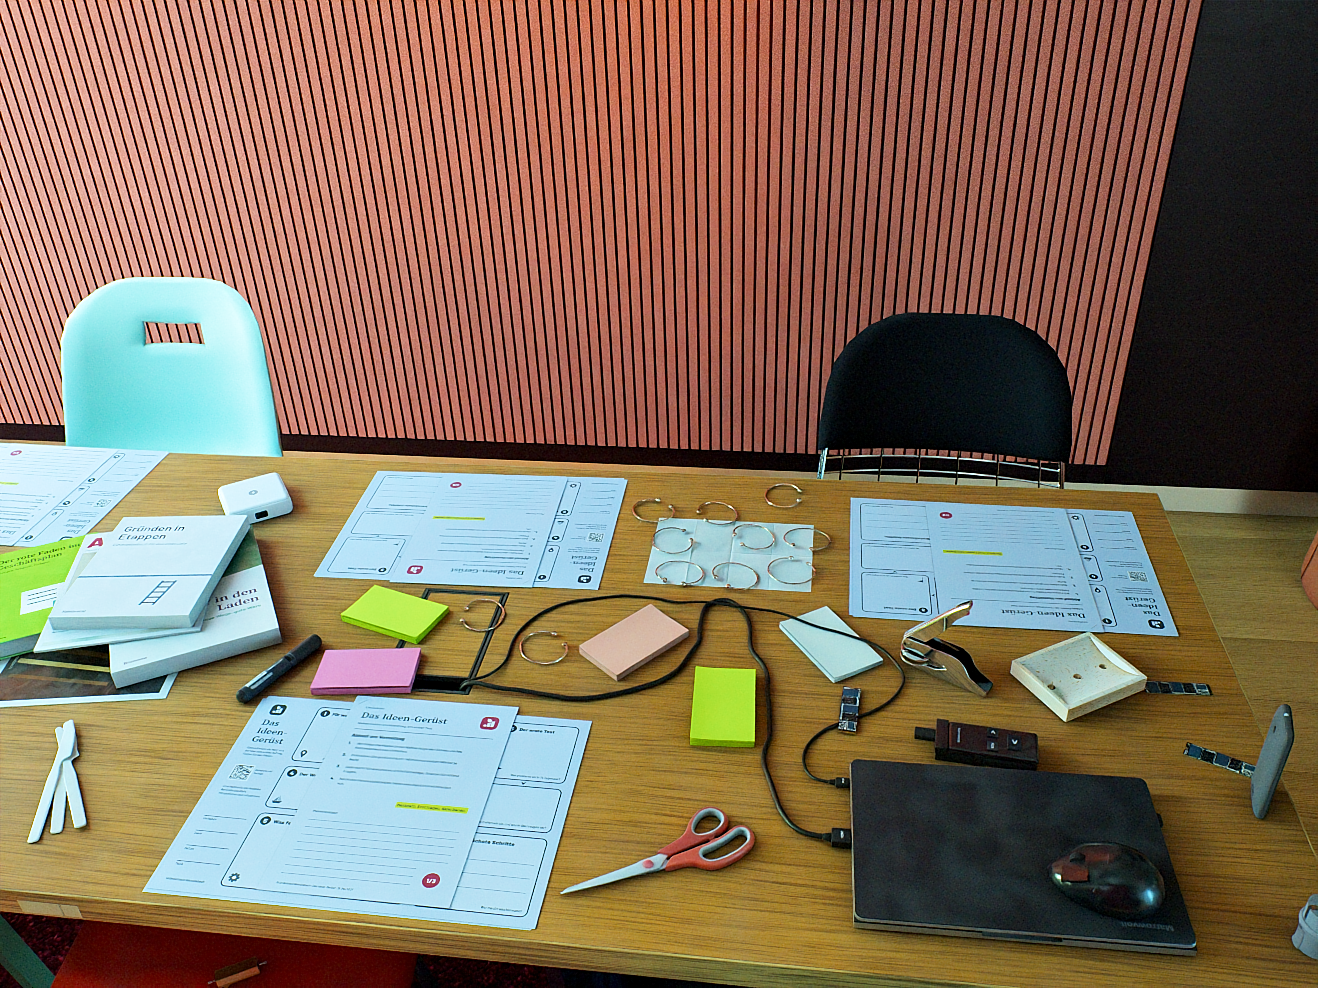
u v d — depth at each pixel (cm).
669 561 165.4
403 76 259.2
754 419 295.2
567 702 141.5
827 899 115.5
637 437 303.0
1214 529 297.5
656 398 295.8
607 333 287.0
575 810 126.6
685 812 125.8
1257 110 238.8
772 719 137.7
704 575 162.9
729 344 284.0
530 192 269.9
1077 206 254.3
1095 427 282.6
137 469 194.1
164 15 259.2
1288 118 238.8
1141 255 258.3
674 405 295.4
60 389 319.4
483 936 113.2
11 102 275.5
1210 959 108.2
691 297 278.6
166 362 245.6
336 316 294.9
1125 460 286.4
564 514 177.5
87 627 151.8
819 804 126.1
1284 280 257.0
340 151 270.8
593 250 276.3
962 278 266.8
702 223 268.2
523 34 250.7
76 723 141.4
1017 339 199.7
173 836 125.5
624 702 141.1
